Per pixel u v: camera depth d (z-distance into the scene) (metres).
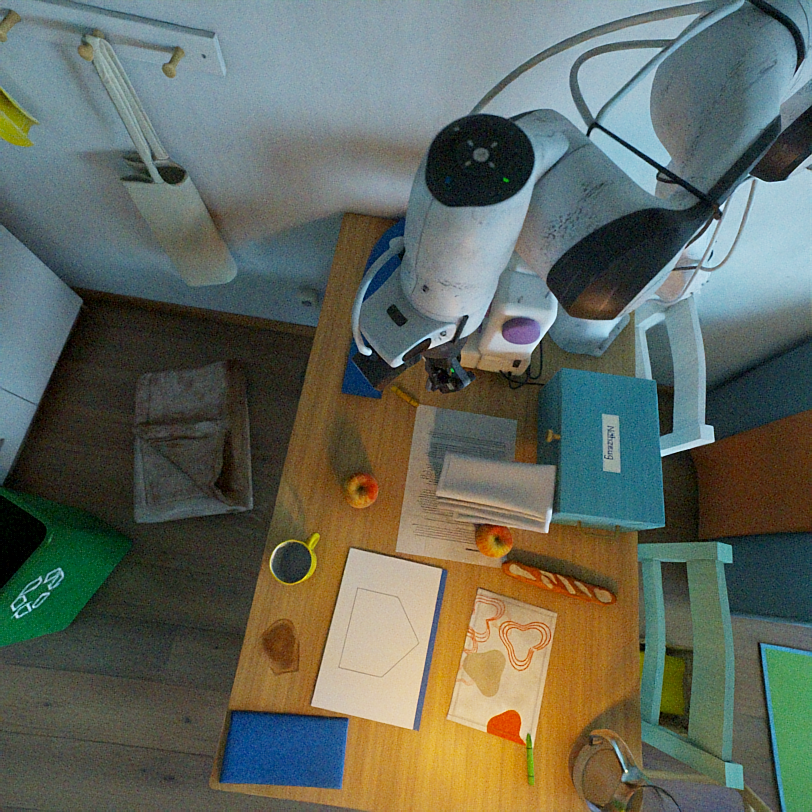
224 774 0.853
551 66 0.854
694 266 0.806
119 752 1.478
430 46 0.853
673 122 0.442
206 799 1.456
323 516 1.013
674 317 1.178
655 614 1.067
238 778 0.853
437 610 0.964
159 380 1.725
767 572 1.457
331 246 1.426
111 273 1.765
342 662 0.923
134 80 1.008
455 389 0.540
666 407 1.982
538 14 0.784
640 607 1.720
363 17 0.826
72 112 1.111
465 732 0.904
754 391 1.626
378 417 1.092
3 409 1.586
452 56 0.863
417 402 1.110
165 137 1.133
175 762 1.479
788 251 1.183
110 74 0.936
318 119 1.024
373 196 1.211
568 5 0.767
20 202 1.454
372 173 1.141
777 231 1.129
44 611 1.385
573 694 0.938
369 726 0.896
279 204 1.288
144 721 1.507
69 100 1.082
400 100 0.956
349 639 0.936
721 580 0.925
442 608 0.971
